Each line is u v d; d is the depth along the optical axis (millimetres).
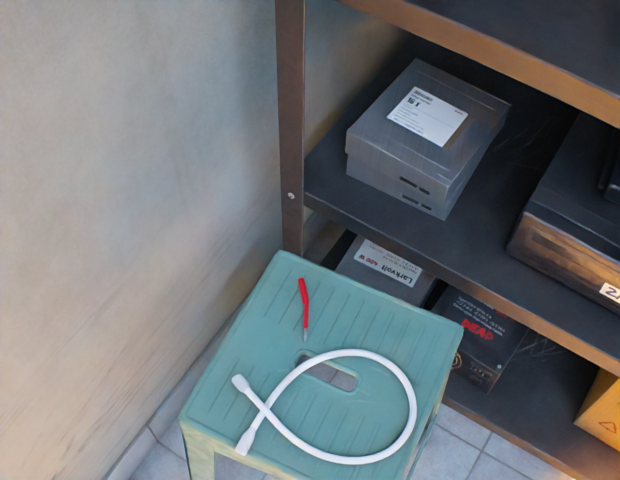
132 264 842
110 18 590
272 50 886
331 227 1445
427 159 832
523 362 1158
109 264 794
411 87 896
